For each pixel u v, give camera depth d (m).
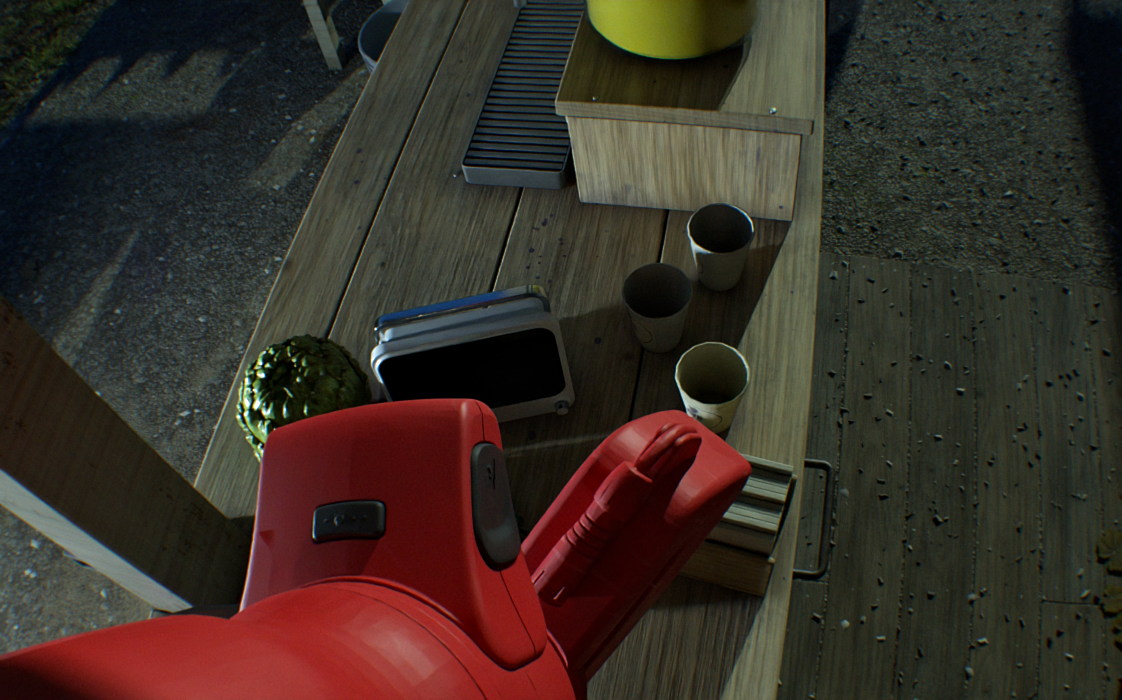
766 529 0.664
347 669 0.165
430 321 0.820
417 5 1.235
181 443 1.968
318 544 0.223
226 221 2.308
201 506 0.740
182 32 2.826
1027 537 1.621
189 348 2.105
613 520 0.240
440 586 0.207
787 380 0.858
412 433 0.225
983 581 1.591
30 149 2.634
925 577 1.615
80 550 0.660
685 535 0.259
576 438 0.854
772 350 0.877
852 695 1.521
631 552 0.253
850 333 1.908
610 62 0.898
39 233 2.409
